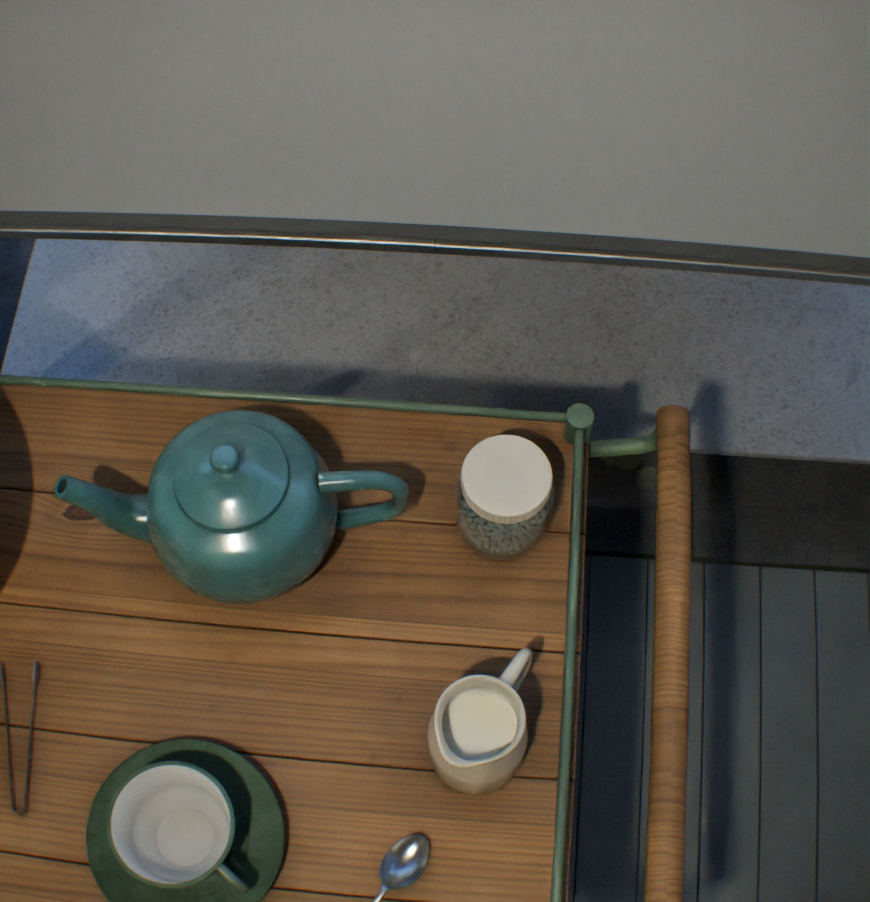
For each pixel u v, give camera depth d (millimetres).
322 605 950
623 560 1842
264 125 1059
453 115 1033
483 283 1773
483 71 983
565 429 996
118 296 1769
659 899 808
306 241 1237
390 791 889
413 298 1762
